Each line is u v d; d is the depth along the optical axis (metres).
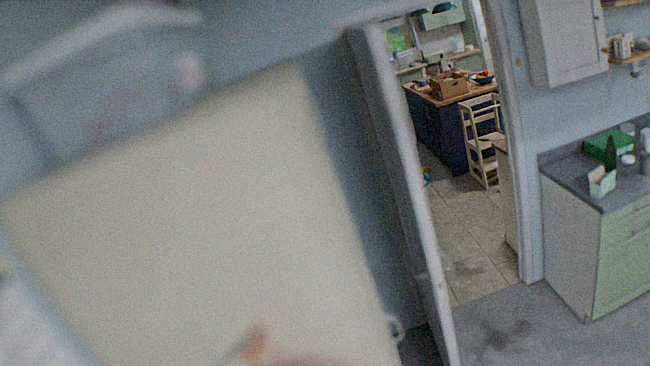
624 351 1.639
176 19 0.591
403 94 6.443
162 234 0.472
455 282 2.692
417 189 1.209
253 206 0.469
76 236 0.462
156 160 0.435
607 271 1.704
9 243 0.455
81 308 0.508
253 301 0.523
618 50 1.697
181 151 0.434
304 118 0.541
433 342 2.252
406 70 6.249
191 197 0.457
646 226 1.630
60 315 0.511
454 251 3.028
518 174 2.089
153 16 0.494
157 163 0.437
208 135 0.431
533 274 2.371
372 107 1.757
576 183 1.773
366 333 0.567
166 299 0.511
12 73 0.433
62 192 0.437
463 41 6.731
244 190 0.460
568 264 1.990
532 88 1.892
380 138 1.831
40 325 0.460
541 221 2.214
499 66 1.877
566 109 1.953
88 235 0.463
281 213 0.475
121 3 1.057
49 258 0.471
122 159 0.430
